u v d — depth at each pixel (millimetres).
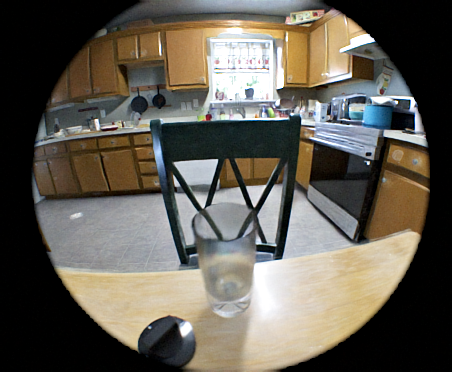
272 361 151
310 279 253
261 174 2481
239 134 580
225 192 2361
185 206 2033
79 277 253
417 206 781
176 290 245
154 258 1272
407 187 852
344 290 227
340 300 213
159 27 1889
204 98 2550
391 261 260
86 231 1575
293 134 538
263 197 613
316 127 1668
